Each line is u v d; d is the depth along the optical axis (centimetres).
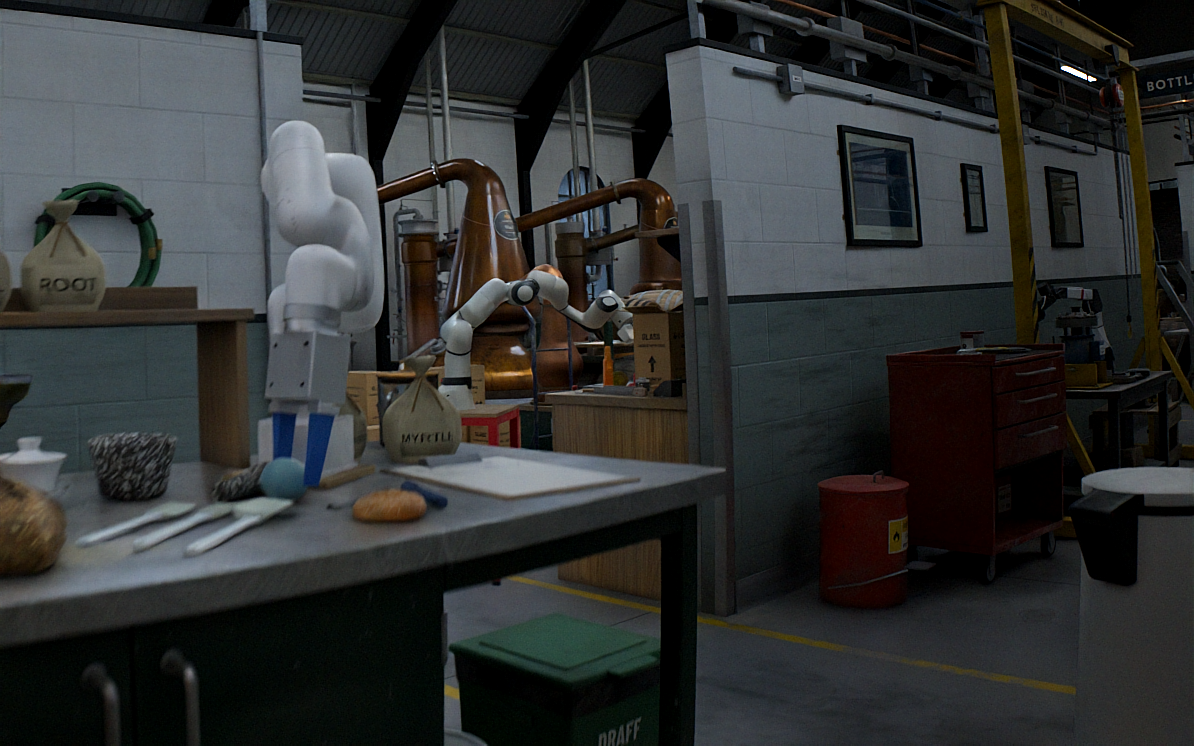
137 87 324.0
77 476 162.1
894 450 372.1
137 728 95.2
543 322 738.0
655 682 181.9
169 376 319.8
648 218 1612.2
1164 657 167.7
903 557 329.0
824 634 308.1
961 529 342.9
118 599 92.9
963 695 241.3
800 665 283.4
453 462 157.3
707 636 321.1
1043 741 205.1
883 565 327.1
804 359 376.9
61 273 155.8
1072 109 585.3
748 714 252.4
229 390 168.8
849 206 401.5
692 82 361.7
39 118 307.0
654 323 411.7
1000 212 498.7
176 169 328.0
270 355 141.0
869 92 426.3
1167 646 167.6
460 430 167.6
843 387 391.4
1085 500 183.8
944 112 469.4
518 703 181.0
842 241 400.2
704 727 247.9
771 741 233.4
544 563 126.3
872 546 328.8
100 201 313.6
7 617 87.7
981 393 339.6
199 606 96.9
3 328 295.4
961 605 316.1
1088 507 180.3
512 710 181.8
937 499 353.3
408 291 1769.5
